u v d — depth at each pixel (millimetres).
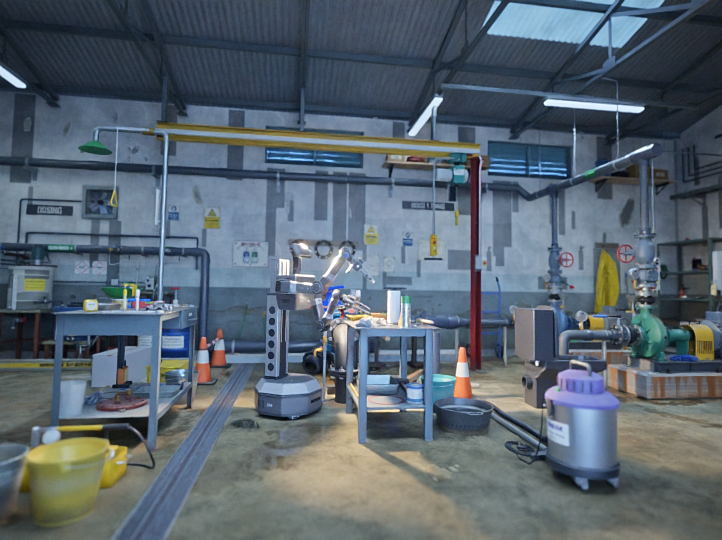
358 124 6463
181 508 1935
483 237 6656
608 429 2152
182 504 1971
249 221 6155
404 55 5444
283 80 5830
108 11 4768
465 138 6699
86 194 5835
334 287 4834
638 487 2219
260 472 2321
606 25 5086
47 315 5712
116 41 5150
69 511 1802
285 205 6241
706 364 4184
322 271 6269
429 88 5782
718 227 6453
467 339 6533
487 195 6702
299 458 2519
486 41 5262
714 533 1806
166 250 5635
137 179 5965
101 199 5909
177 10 4769
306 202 6288
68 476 1788
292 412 3223
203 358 4436
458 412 2953
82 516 1844
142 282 5884
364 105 6361
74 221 5820
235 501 2004
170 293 5772
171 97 5530
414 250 6486
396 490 2138
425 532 1773
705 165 6683
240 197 6155
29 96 5822
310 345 5850
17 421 3125
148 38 4642
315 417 3323
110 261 5859
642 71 5825
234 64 5530
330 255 6232
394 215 6469
